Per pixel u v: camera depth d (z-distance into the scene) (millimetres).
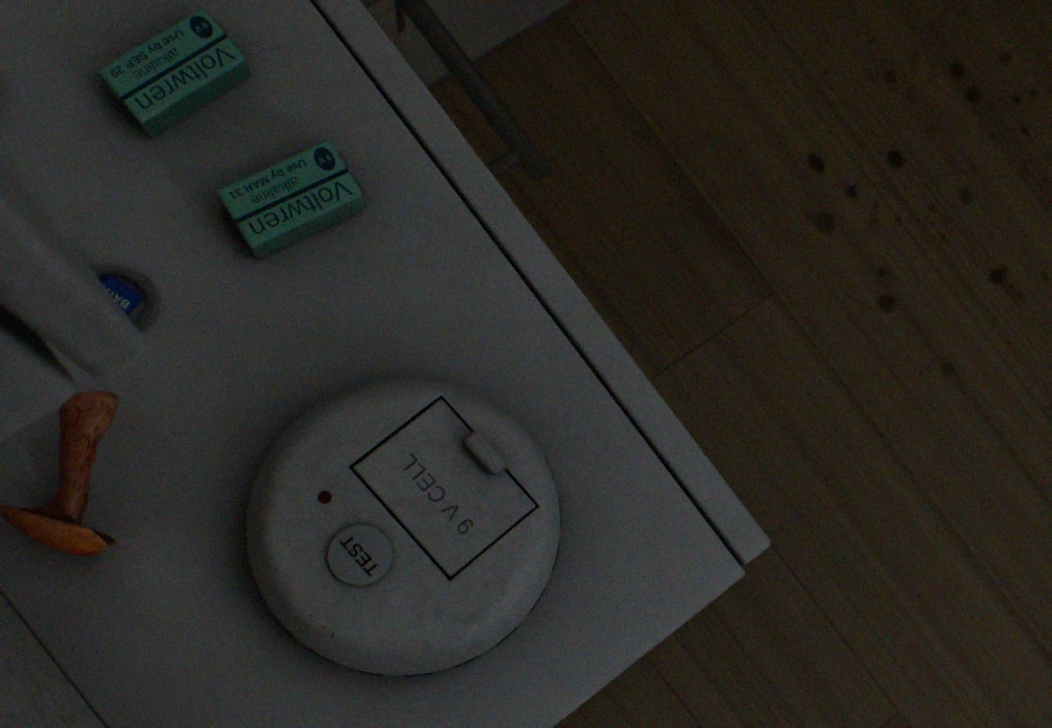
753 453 1530
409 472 476
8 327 180
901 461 1576
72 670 469
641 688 1451
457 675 502
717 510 543
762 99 1610
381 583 467
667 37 1592
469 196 538
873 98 1650
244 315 505
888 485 1566
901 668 1532
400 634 466
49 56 503
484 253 533
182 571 484
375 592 466
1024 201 1680
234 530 491
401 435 478
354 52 537
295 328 509
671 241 1548
